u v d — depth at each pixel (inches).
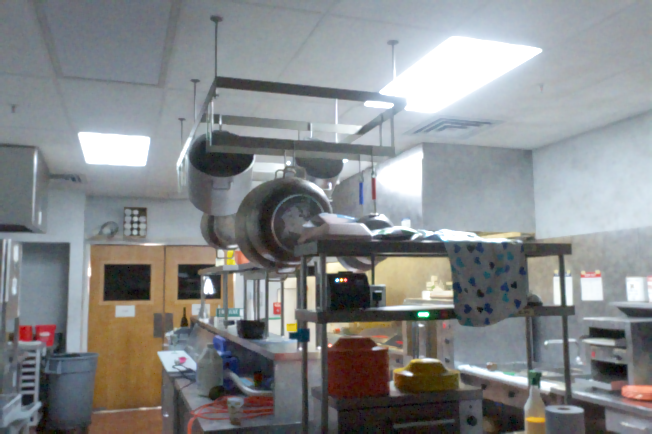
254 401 127.95
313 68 128.71
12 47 115.72
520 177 206.97
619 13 103.83
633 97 151.38
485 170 202.62
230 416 111.45
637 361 139.54
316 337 119.35
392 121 115.11
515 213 204.68
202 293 229.23
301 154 113.52
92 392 253.09
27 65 125.13
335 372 85.63
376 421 83.10
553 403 156.20
